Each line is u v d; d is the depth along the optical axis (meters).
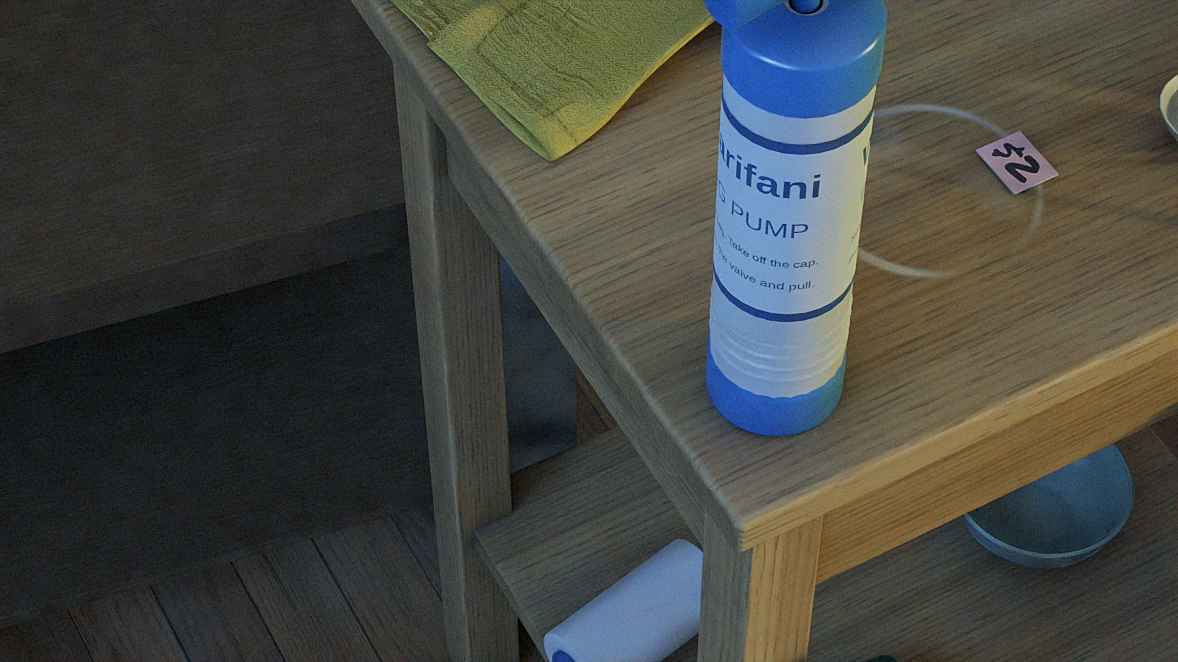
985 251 1.099
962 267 1.093
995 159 1.130
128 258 1.359
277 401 1.650
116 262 1.358
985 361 1.061
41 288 1.347
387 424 1.638
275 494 1.604
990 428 1.055
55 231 1.372
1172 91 1.134
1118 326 1.072
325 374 1.664
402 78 1.271
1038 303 1.080
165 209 1.381
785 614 1.128
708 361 1.036
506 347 1.510
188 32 1.467
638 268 1.094
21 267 1.356
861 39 0.876
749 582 1.091
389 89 1.436
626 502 1.566
